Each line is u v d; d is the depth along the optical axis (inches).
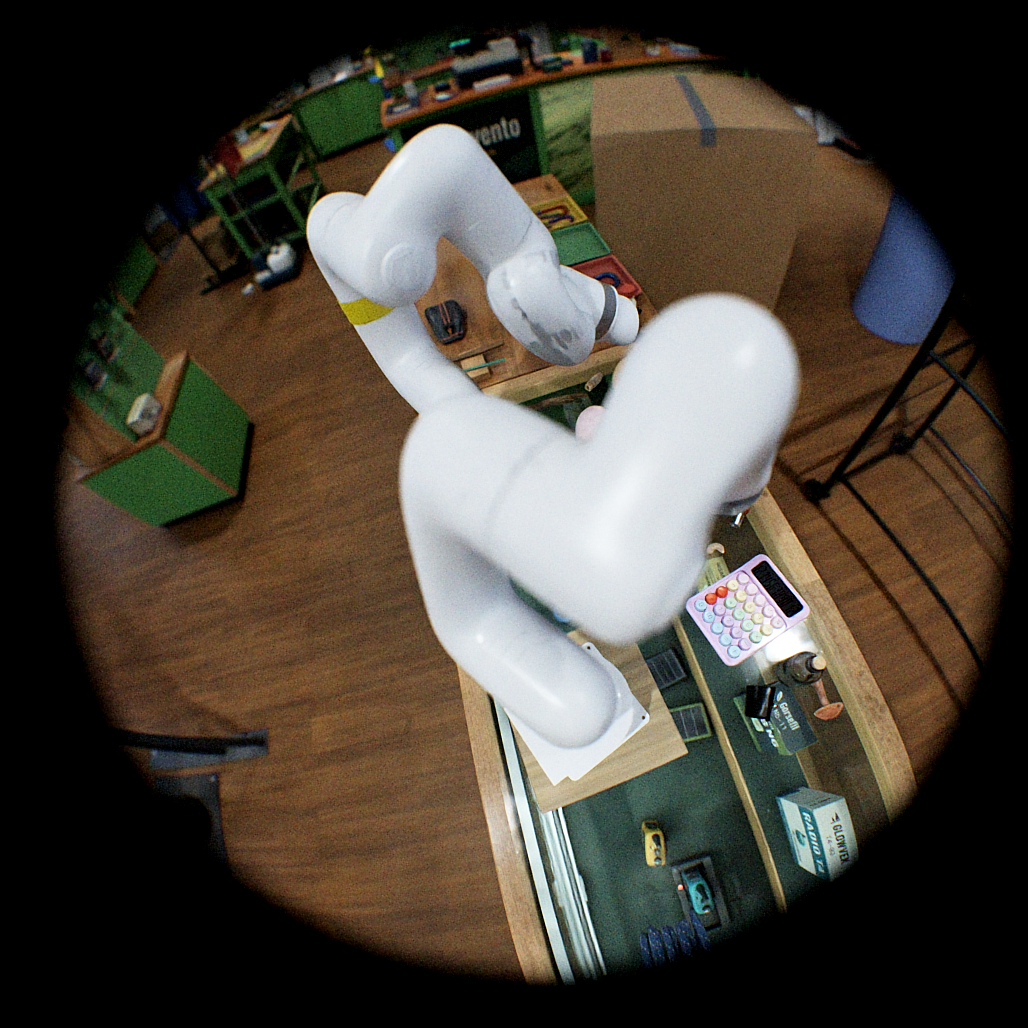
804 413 70.21
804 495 63.20
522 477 7.30
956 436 62.72
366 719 58.44
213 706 62.84
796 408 70.97
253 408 97.30
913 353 72.35
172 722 62.41
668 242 72.51
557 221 46.31
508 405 8.67
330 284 17.15
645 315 36.24
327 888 47.77
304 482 82.42
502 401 8.87
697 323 6.43
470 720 23.07
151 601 75.31
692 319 6.51
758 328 6.23
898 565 55.40
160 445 64.89
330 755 56.65
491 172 13.17
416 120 88.08
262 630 68.14
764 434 6.31
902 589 53.76
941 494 58.78
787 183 59.97
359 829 51.29
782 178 59.45
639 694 21.75
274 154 113.83
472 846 48.61
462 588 12.29
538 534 7.02
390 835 50.48
